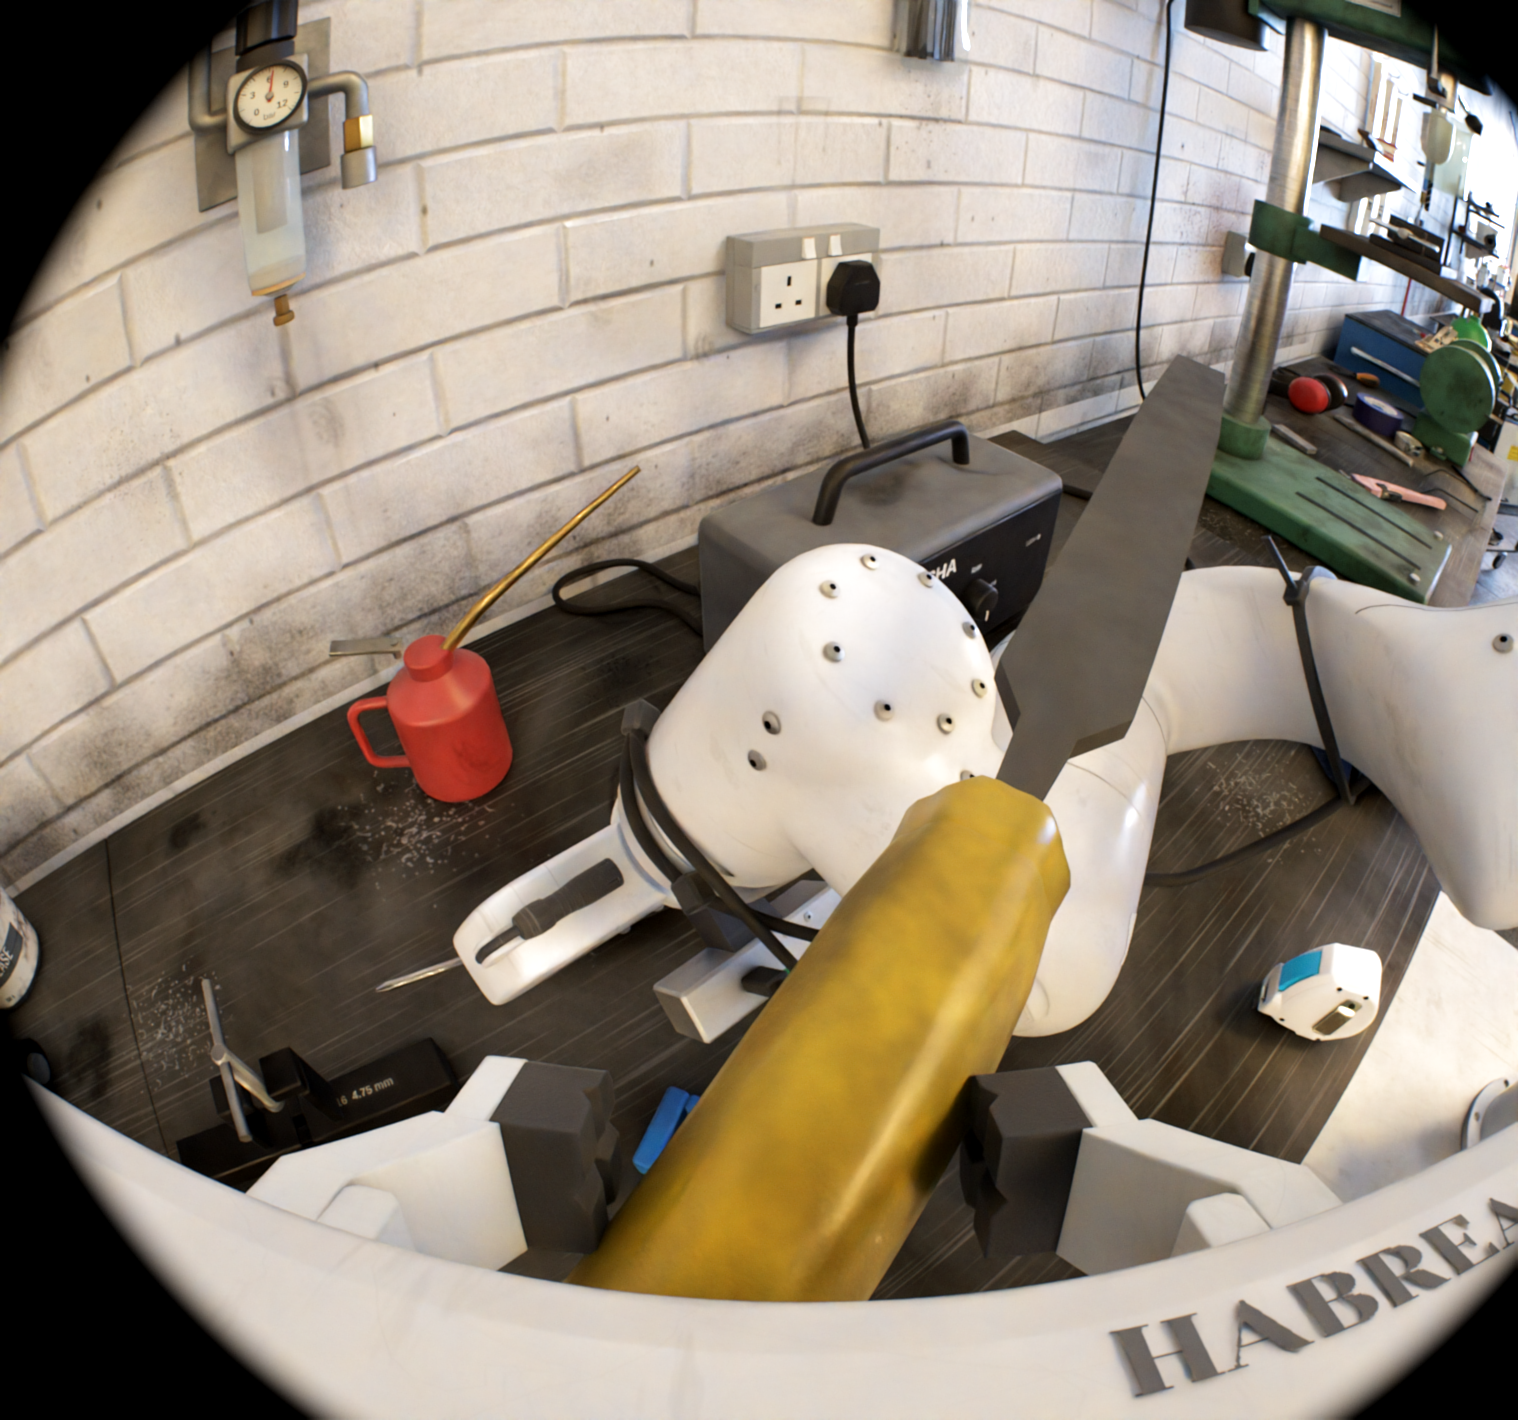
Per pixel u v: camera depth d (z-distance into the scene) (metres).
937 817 0.106
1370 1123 0.442
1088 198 0.897
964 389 0.955
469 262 0.493
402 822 0.504
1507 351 2.858
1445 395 1.214
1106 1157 0.067
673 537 0.785
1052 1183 0.071
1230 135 1.022
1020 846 0.102
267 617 0.525
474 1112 0.068
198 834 0.469
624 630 0.667
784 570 0.217
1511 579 2.748
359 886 0.461
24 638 0.353
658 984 0.314
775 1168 0.071
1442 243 0.632
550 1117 0.070
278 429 0.458
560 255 0.540
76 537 0.364
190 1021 0.360
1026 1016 0.210
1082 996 0.206
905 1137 0.075
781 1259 0.064
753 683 0.206
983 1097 0.081
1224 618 0.237
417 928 0.445
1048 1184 0.071
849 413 0.851
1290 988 0.398
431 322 0.501
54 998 0.331
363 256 0.433
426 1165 0.058
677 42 0.476
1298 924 0.473
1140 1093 0.391
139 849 0.447
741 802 0.229
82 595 0.386
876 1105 0.076
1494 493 1.255
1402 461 1.259
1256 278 0.888
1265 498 0.945
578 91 0.458
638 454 0.703
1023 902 0.097
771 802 0.221
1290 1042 0.408
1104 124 0.830
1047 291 0.952
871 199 0.698
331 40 0.307
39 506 0.327
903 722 0.202
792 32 0.526
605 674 0.626
